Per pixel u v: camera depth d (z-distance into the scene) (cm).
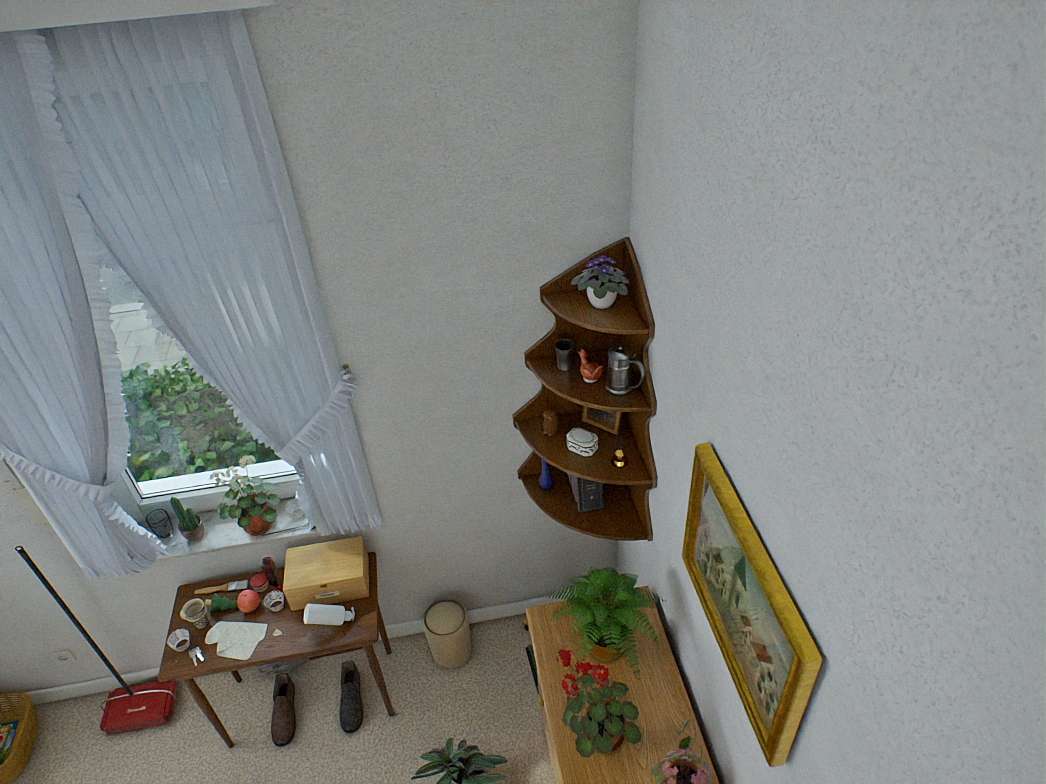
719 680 220.4
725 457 186.3
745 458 173.2
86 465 252.7
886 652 124.8
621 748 238.6
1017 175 82.3
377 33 193.0
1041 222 80.1
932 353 101.1
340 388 255.3
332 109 202.8
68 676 335.3
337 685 340.2
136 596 310.3
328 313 242.0
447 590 343.6
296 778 310.0
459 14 193.5
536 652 265.6
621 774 232.6
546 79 207.5
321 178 214.0
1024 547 89.9
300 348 245.0
